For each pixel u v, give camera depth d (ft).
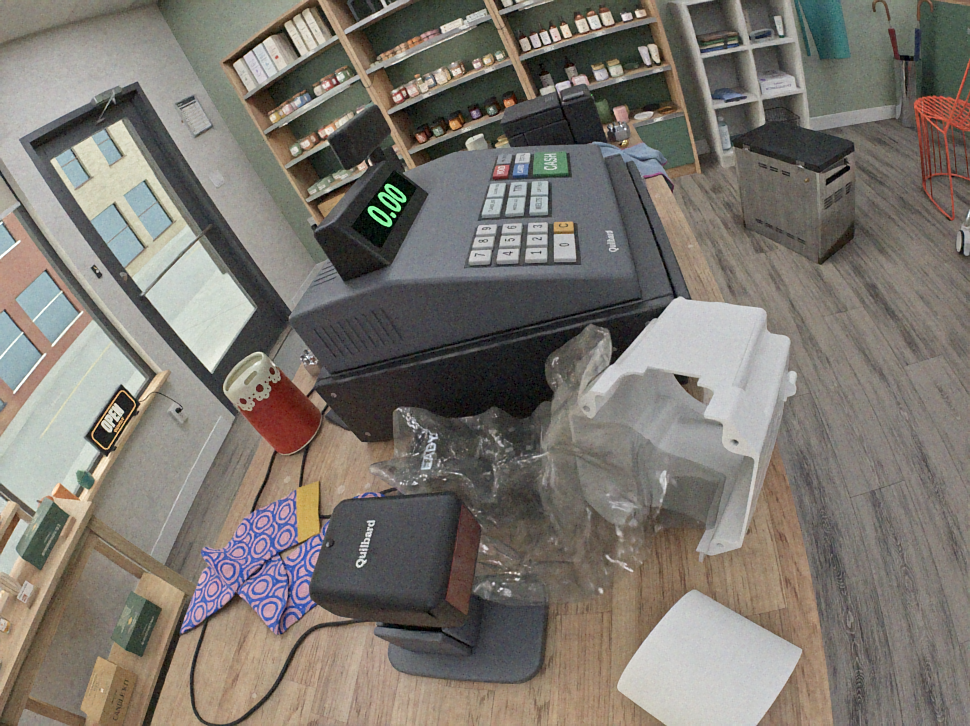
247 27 7.947
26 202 4.923
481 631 1.006
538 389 1.419
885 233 5.057
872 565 2.651
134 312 6.884
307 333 1.437
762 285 5.528
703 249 6.595
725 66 7.528
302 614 1.256
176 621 4.297
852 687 2.076
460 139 9.590
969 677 1.563
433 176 1.874
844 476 3.333
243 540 1.586
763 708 0.489
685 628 0.657
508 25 7.532
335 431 1.901
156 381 7.071
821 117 7.660
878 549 2.708
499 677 0.897
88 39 5.736
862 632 2.331
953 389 3.159
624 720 0.744
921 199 5.110
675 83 7.270
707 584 0.901
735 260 6.109
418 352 1.446
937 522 2.516
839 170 4.650
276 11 7.715
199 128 8.764
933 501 2.654
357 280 1.366
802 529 3.229
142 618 4.174
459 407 1.522
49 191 5.280
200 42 8.129
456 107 9.089
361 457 1.717
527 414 1.505
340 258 1.338
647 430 1.169
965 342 3.365
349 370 1.539
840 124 7.622
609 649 0.887
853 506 3.097
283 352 9.847
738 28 6.363
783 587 0.804
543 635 0.950
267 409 1.752
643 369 0.871
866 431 3.491
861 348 4.129
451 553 0.671
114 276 6.542
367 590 0.650
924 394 3.341
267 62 7.796
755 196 5.890
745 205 6.234
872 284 4.613
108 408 5.906
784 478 0.991
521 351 1.322
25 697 2.157
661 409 1.221
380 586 0.647
